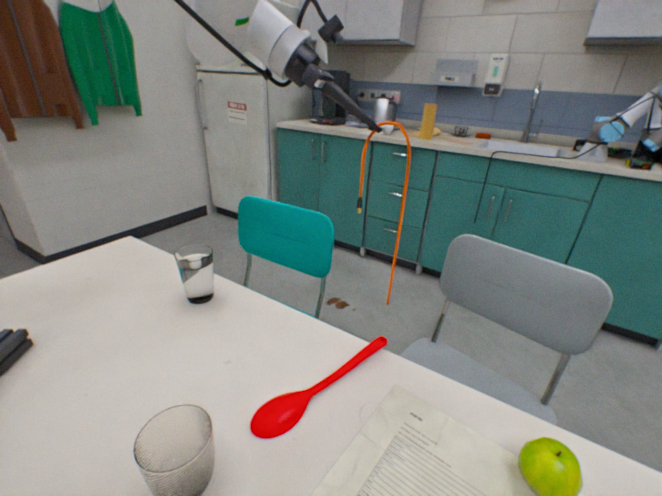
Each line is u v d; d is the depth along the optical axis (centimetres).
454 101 237.0
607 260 174.0
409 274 239.1
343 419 53.1
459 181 198.6
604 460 49.2
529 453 44.0
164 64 249.4
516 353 172.8
